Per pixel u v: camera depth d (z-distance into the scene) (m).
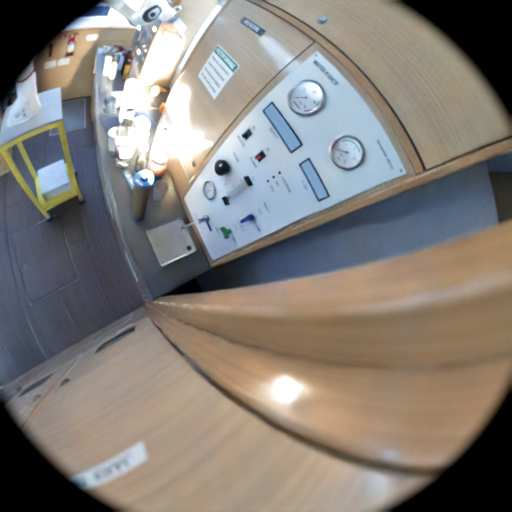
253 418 0.061
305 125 0.281
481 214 0.199
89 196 1.080
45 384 0.144
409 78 0.112
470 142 0.092
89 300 0.951
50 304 0.708
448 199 0.271
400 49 0.085
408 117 0.153
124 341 0.311
